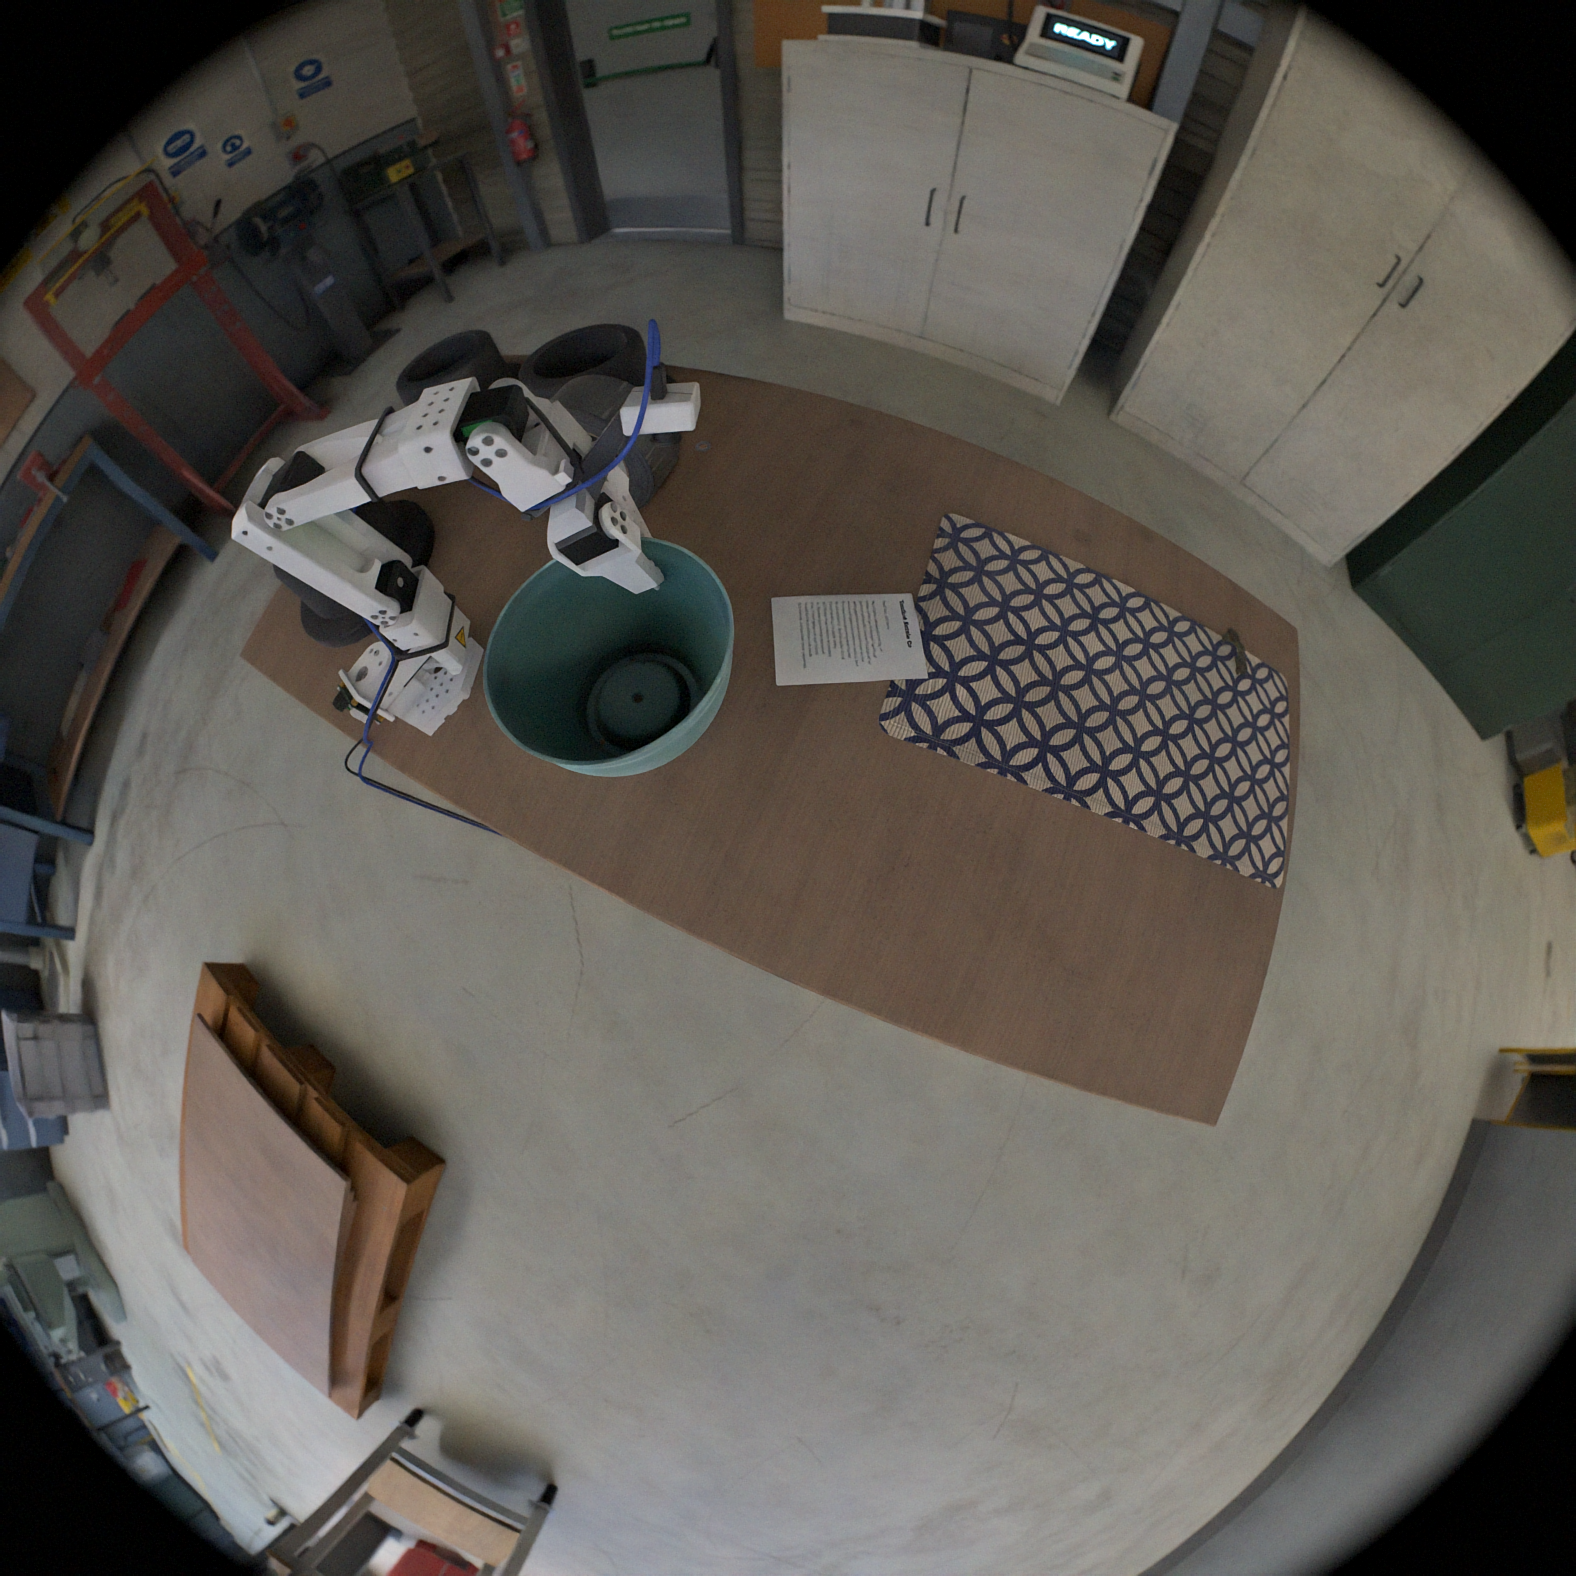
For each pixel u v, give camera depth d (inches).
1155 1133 33.14
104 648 36.64
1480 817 39.16
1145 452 50.43
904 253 40.47
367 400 55.59
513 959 36.90
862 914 14.74
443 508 18.53
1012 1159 33.28
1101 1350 27.27
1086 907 14.72
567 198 56.34
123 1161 25.41
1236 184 14.71
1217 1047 13.48
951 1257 31.26
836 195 35.22
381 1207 26.29
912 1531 19.59
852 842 15.21
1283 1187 30.26
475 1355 26.98
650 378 7.83
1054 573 17.38
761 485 18.31
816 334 54.42
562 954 37.07
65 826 31.60
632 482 16.04
